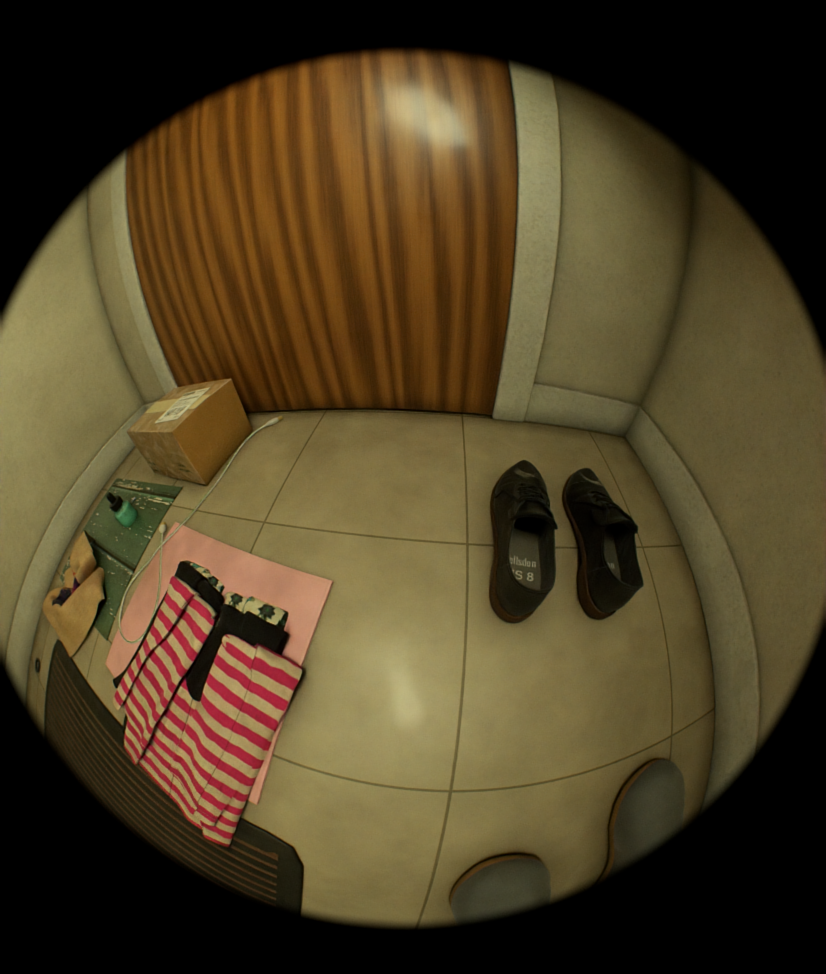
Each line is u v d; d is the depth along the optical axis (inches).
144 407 23.31
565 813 3.70
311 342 17.83
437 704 8.43
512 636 10.16
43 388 7.24
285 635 9.85
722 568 7.60
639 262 8.93
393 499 15.72
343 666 9.60
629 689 7.20
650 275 9.24
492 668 9.29
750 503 6.11
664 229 5.84
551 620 10.41
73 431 12.87
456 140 5.78
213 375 20.19
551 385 18.42
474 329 15.94
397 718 8.07
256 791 4.85
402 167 7.76
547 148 4.68
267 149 5.46
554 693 8.08
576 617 10.30
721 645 5.80
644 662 7.85
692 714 4.58
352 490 16.30
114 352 16.24
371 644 10.29
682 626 8.35
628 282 10.46
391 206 10.01
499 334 15.88
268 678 7.86
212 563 12.61
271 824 3.73
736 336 5.25
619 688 7.41
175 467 16.41
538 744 6.62
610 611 9.12
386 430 20.30
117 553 12.45
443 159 7.07
